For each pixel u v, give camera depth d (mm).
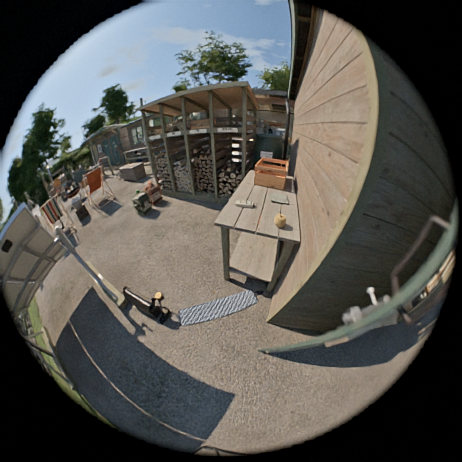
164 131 2048
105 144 6784
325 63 257
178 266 1559
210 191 2662
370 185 220
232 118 2291
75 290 1075
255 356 803
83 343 587
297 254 790
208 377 662
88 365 401
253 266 1292
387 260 287
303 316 752
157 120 9572
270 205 1055
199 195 2672
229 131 1746
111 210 2634
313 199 666
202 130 1854
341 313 599
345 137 302
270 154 2002
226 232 972
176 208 2538
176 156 2584
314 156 703
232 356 817
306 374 571
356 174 257
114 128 5829
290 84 1182
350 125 254
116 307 1070
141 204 2267
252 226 870
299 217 953
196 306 1184
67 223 2322
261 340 913
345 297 495
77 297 1009
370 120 149
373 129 149
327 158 487
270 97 3391
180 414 313
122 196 3162
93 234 1991
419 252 173
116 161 7394
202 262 1607
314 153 703
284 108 4357
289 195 1184
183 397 478
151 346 831
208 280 1421
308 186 807
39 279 499
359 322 129
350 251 349
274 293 1170
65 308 807
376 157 176
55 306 736
